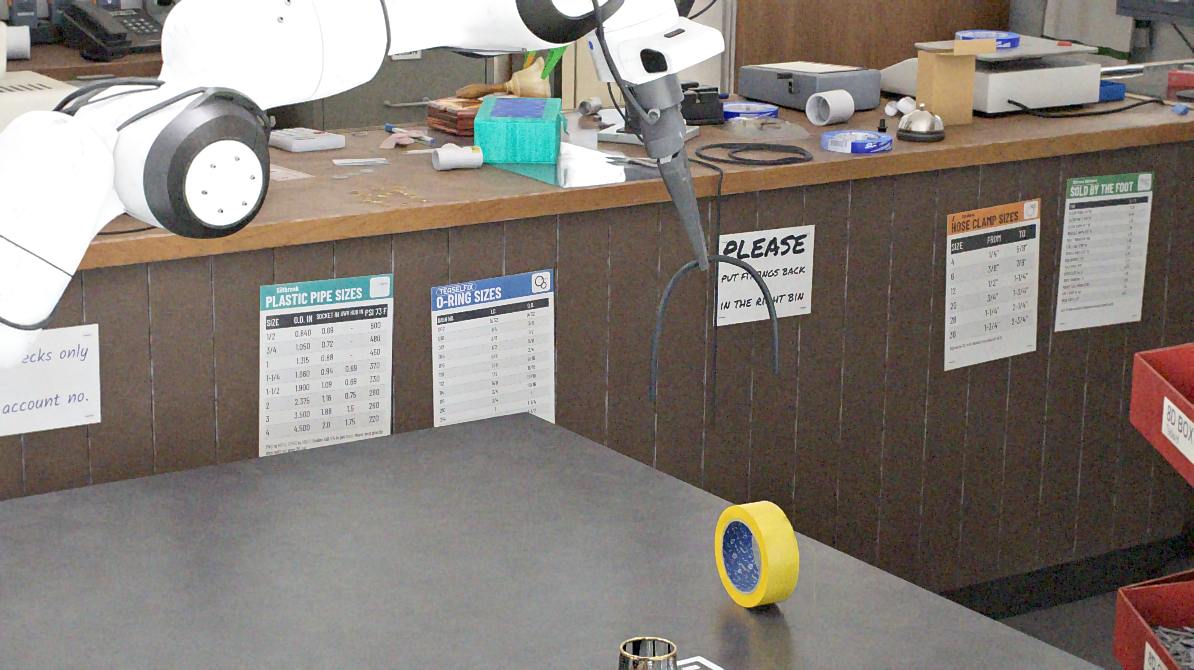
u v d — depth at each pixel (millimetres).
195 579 2654
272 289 3503
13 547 2745
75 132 1919
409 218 3577
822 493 4181
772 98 4534
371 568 2696
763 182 3930
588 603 2602
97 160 1925
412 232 3614
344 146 4038
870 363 4177
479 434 3199
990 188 4244
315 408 3586
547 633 2516
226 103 1946
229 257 3456
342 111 5369
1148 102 4574
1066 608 4608
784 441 4107
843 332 4130
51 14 5358
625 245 3836
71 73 5033
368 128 4221
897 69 4610
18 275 1896
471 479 3012
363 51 2039
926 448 4294
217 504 2903
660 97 2252
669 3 2238
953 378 4294
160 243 3364
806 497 4162
